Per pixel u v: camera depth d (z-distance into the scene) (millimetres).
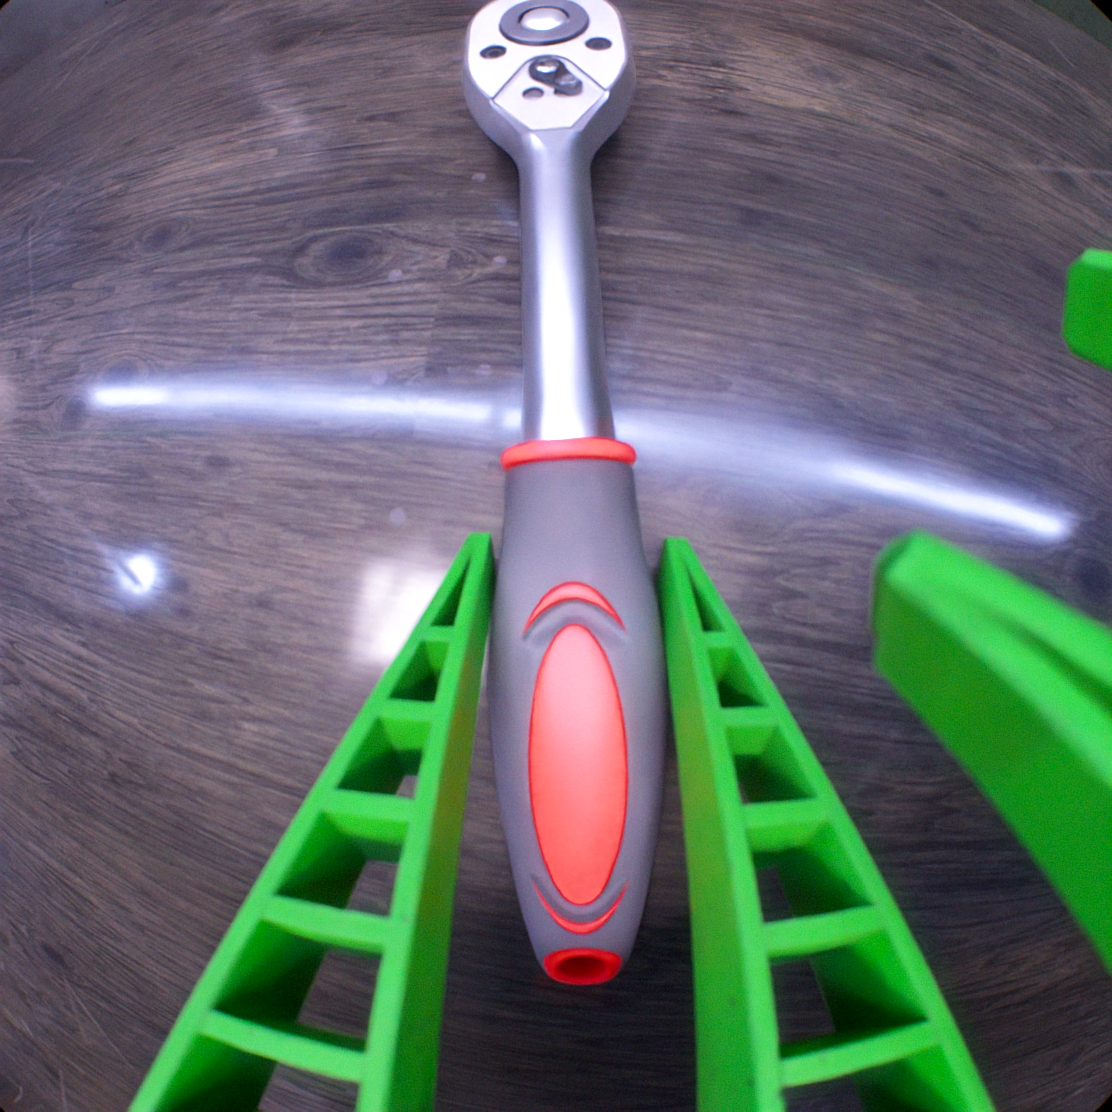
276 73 127
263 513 115
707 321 109
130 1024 111
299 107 124
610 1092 99
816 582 104
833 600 104
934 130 107
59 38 220
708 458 108
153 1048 110
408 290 115
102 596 118
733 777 55
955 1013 91
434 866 51
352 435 114
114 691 116
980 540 101
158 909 112
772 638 104
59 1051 113
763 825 50
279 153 123
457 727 66
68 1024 113
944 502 103
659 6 117
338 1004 106
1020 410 102
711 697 65
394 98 121
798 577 105
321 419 115
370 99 122
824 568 104
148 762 114
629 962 102
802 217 109
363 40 125
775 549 105
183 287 122
